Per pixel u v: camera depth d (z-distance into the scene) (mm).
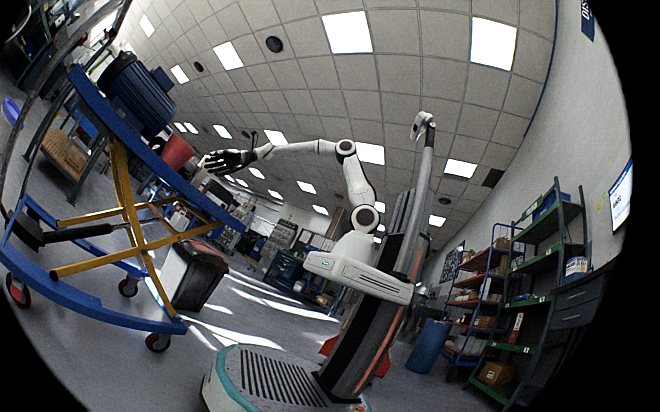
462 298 1720
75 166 980
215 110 5399
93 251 539
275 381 433
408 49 1967
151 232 2267
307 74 3048
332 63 2674
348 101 3147
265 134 5261
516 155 2009
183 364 483
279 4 2142
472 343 997
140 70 425
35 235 178
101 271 648
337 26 2141
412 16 1603
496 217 2417
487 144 2298
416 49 1911
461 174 3076
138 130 466
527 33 840
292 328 1850
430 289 5398
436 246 6222
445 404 428
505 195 2240
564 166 787
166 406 183
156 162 461
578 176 542
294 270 4284
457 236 4607
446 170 3222
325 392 431
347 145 931
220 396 282
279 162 6307
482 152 2459
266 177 8068
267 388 373
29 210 220
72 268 250
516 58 1162
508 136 1945
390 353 1834
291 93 3577
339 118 3571
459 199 3642
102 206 1489
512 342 525
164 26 3135
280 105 4005
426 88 2262
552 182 994
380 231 7375
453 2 1204
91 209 1170
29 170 232
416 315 3199
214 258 1196
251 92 4042
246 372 426
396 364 1407
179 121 7658
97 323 312
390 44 2035
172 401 226
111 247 994
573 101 552
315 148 992
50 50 737
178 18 2842
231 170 1021
